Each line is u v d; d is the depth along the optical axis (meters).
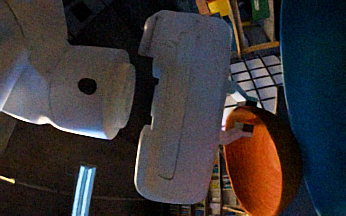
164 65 0.120
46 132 1.574
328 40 0.085
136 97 3.729
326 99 0.111
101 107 0.091
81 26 1.704
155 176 0.122
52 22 0.073
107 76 0.091
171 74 0.122
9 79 0.051
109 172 2.466
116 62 0.101
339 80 0.096
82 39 2.328
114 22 3.266
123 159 2.882
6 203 0.800
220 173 2.896
